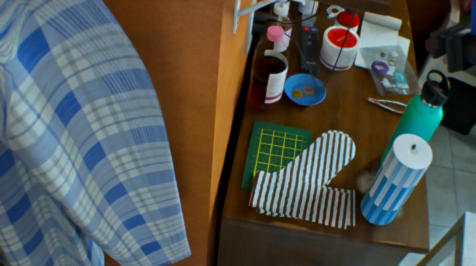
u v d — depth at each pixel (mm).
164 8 540
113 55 407
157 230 679
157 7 540
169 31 566
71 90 422
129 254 688
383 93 1180
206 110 669
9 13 321
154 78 635
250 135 1066
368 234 940
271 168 1014
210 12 535
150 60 610
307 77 1163
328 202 974
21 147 393
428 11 2408
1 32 324
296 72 1196
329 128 1096
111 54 406
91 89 436
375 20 1323
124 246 663
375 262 1037
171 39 576
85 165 492
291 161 1029
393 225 956
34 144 398
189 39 572
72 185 470
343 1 550
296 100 1134
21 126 378
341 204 973
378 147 1076
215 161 821
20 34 338
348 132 1094
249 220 941
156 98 458
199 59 595
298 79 1163
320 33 1297
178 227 690
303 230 937
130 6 544
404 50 1291
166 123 706
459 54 746
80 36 380
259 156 1030
